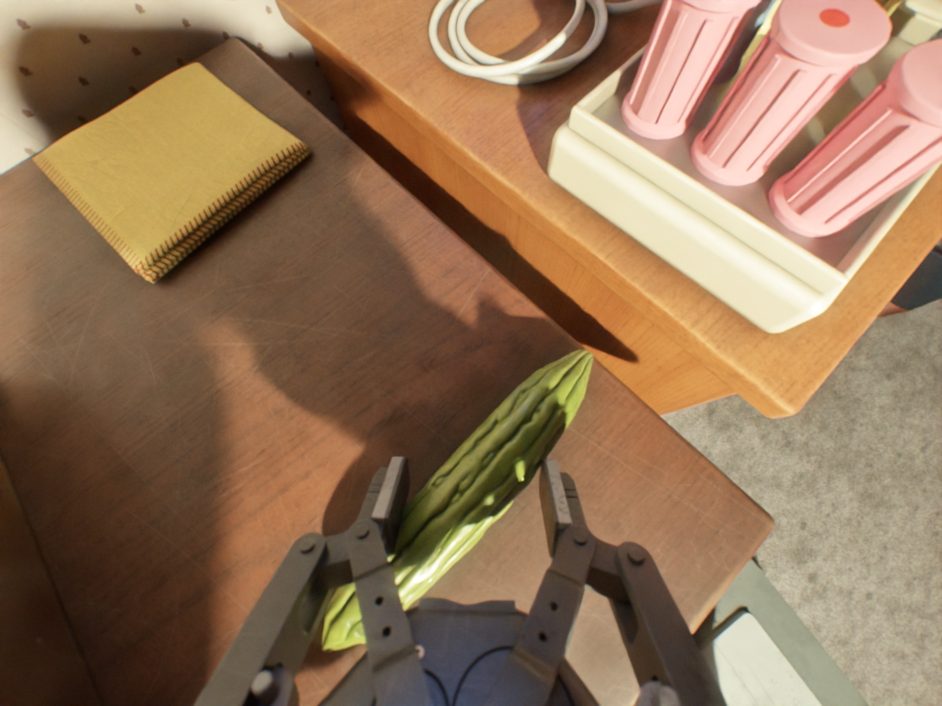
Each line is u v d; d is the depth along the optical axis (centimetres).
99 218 24.4
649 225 19.9
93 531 19.5
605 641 17.0
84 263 24.8
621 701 16.3
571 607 10.5
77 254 25.0
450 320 22.3
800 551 80.1
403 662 9.1
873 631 75.1
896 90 12.4
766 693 48.5
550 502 14.8
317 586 13.0
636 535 18.3
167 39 30.4
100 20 27.3
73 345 22.9
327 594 13.2
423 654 9.9
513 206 25.4
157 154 26.5
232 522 19.3
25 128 28.4
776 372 19.5
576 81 26.7
